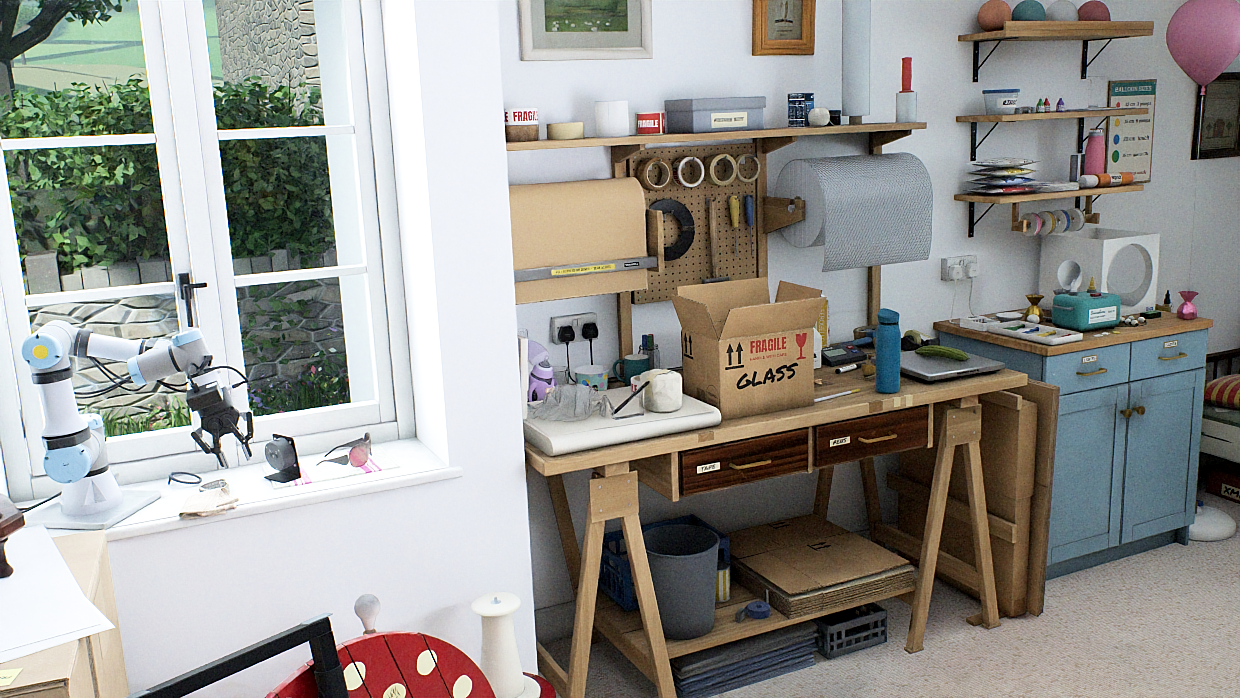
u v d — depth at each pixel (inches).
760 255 147.41
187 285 103.98
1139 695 125.82
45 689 64.20
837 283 155.35
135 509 97.45
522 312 134.93
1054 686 128.42
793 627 134.77
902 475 161.09
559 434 110.28
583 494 143.17
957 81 158.52
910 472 159.34
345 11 107.00
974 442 135.69
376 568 105.38
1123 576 156.79
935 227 161.45
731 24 140.73
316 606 103.41
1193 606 146.90
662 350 144.64
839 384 133.15
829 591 131.18
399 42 103.66
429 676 89.67
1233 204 189.87
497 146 103.37
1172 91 178.38
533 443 113.38
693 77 139.65
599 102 128.40
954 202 162.22
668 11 136.53
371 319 113.56
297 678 80.53
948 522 153.27
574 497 142.66
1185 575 156.34
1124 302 170.84
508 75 128.92
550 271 122.87
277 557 100.95
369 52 108.15
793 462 121.21
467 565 109.56
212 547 98.20
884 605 150.66
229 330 107.42
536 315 135.83
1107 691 126.92
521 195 122.36
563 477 141.44
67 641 69.02
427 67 99.19
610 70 134.49
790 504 158.54
